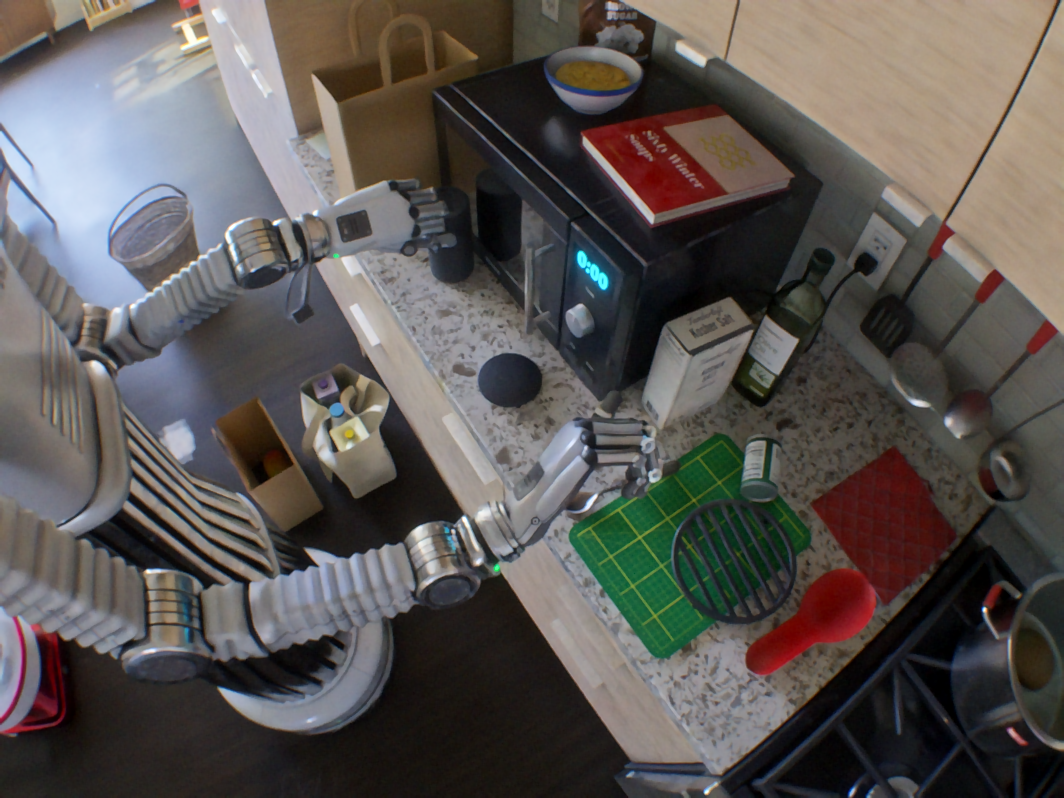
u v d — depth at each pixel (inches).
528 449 36.07
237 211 100.17
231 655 21.36
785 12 19.19
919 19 15.03
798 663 29.26
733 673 29.08
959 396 31.20
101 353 27.06
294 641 22.23
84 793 49.36
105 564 17.74
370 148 39.99
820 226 37.85
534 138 33.84
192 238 89.25
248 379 80.86
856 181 33.62
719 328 31.54
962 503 34.30
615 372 35.30
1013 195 15.21
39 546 15.37
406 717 58.42
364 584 22.34
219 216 99.51
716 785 26.11
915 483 33.99
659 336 35.06
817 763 26.66
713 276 33.39
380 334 60.59
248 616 21.19
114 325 27.57
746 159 32.04
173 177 106.32
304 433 76.56
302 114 52.02
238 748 55.10
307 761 55.10
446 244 31.82
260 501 61.77
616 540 32.99
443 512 71.41
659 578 31.82
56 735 52.54
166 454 31.25
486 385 37.92
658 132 33.05
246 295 89.30
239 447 69.61
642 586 31.57
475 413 37.31
